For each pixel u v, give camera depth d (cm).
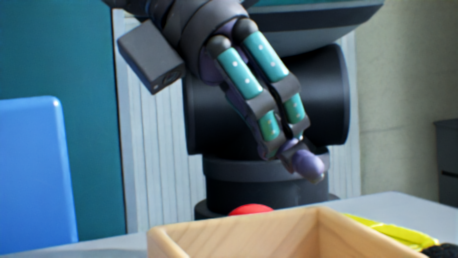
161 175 209.1
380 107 237.9
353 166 230.4
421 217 51.9
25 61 149.0
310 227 35.6
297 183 82.6
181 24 47.4
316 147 87.8
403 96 240.4
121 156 157.7
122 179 158.5
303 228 35.5
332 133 84.1
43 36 149.8
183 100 87.5
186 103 81.6
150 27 48.6
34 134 58.7
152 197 208.7
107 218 157.5
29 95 149.9
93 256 47.7
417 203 55.2
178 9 47.6
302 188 82.8
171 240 32.2
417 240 41.3
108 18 154.0
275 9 74.5
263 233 35.1
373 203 55.7
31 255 48.5
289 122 47.3
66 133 153.0
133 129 205.2
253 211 49.5
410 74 240.6
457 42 245.8
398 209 54.0
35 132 58.7
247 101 45.7
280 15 74.9
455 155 233.5
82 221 155.7
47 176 58.9
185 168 211.7
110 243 50.0
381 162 239.7
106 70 154.7
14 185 58.0
